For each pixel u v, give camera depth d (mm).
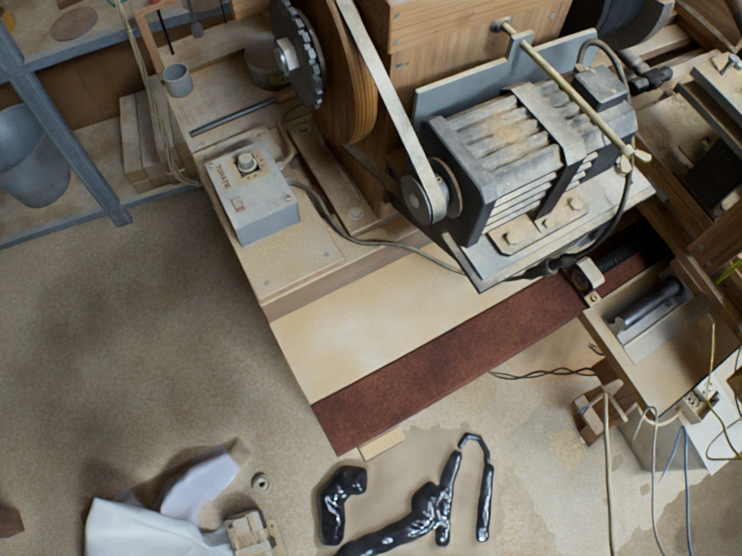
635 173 564
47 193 1537
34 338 1502
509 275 507
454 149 416
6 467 1309
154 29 1091
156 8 729
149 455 1364
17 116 1483
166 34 804
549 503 1338
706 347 725
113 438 1379
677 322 741
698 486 1351
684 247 691
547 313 747
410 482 1358
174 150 1499
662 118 696
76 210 1585
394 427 712
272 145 760
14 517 1213
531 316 744
